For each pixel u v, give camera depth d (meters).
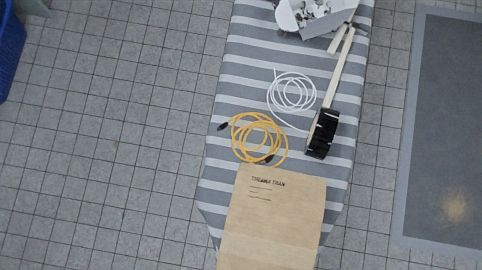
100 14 2.187
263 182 0.955
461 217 1.988
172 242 1.969
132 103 2.096
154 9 2.192
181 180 2.024
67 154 2.048
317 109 1.100
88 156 2.046
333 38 1.177
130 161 2.041
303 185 0.959
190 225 1.984
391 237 1.970
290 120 1.154
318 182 0.973
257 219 0.922
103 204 2.004
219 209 1.106
